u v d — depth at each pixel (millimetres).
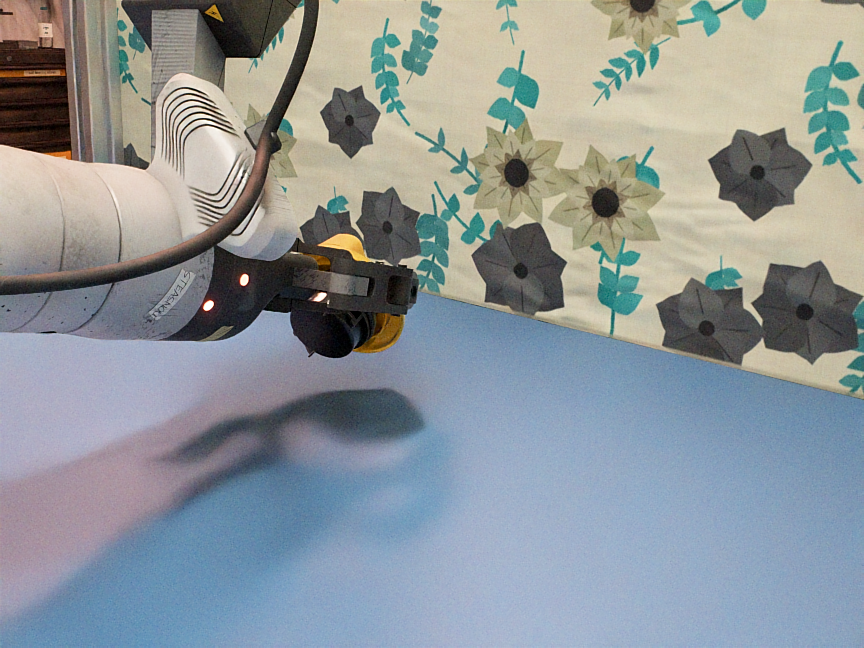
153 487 443
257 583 372
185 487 445
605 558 402
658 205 651
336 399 558
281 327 683
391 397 565
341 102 795
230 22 386
